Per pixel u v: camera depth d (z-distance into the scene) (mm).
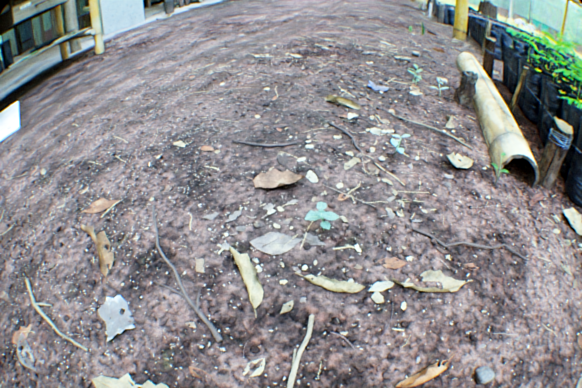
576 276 363
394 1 4166
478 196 517
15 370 241
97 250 405
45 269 375
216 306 360
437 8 2744
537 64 851
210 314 353
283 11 2179
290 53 1142
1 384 214
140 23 2424
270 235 447
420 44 1474
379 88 874
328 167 571
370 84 872
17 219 456
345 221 469
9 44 1016
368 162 584
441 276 389
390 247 433
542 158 534
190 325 341
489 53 1083
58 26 1457
